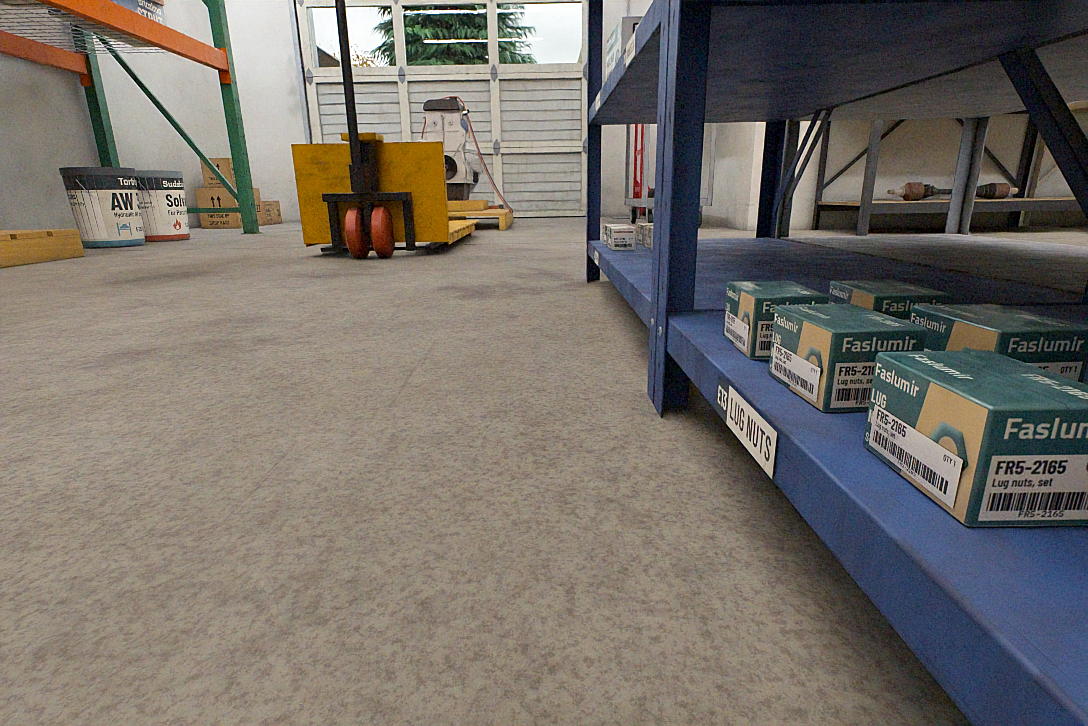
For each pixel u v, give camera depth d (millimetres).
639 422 564
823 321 314
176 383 711
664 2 524
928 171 3118
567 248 2372
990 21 572
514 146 5268
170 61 4394
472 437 536
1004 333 288
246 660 282
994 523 200
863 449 264
